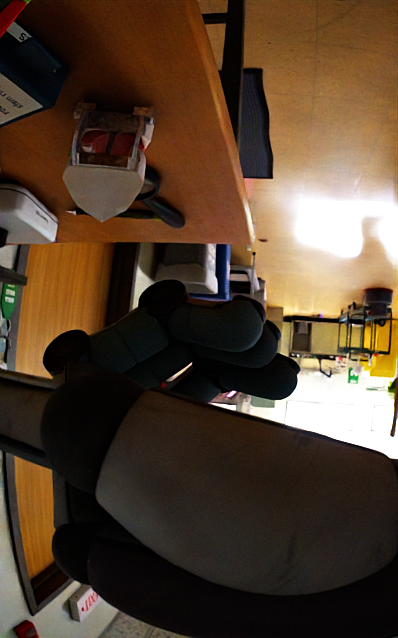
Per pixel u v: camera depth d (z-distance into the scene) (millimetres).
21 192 391
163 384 2570
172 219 482
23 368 1282
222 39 879
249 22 781
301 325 8689
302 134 1402
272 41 857
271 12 719
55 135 293
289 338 9303
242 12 617
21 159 337
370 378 8760
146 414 52
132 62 195
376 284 4185
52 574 1268
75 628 1236
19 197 390
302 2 645
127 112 260
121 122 258
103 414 52
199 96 235
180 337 101
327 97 1105
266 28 798
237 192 411
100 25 154
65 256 1529
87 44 172
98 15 144
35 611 947
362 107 1110
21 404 59
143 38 170
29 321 1310
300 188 1959
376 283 4130
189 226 555
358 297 5240
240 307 92
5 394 62
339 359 8493
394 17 571
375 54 790
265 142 1515
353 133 1307
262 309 96
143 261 2168
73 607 1240
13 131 277
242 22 613
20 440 57
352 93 1041
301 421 9067
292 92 1120
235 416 54
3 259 984
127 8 140
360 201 1983
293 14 709
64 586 1226
